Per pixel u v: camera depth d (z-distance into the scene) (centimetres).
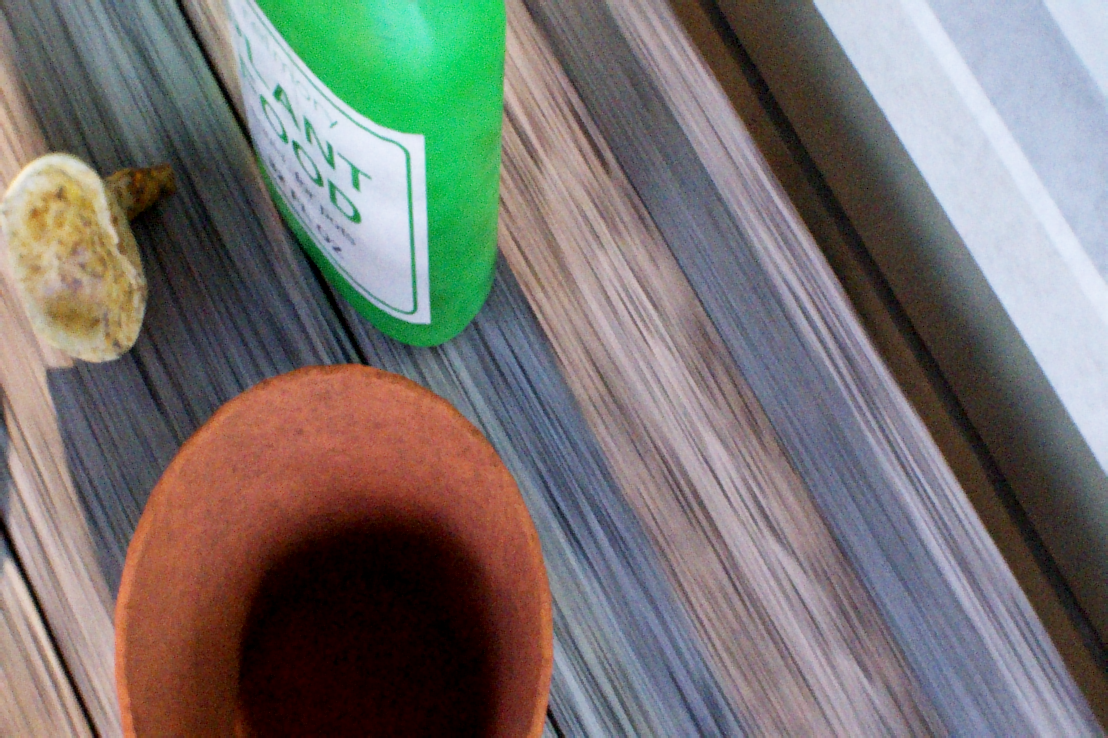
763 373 58.8
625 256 61.9
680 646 57.9
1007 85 46.5
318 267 61.3
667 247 62.1
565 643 57.7
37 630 56.6
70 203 57.2
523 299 61.1
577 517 58.9
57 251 58.1
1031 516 58.7
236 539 51.5
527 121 63.2
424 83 45.7
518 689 47.7
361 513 54.0
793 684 57.7
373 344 60.3
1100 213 45.6
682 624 58.1
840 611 58.6
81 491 58.1
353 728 55.8
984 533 52.3
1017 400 56.4
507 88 63.5
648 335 61.0
